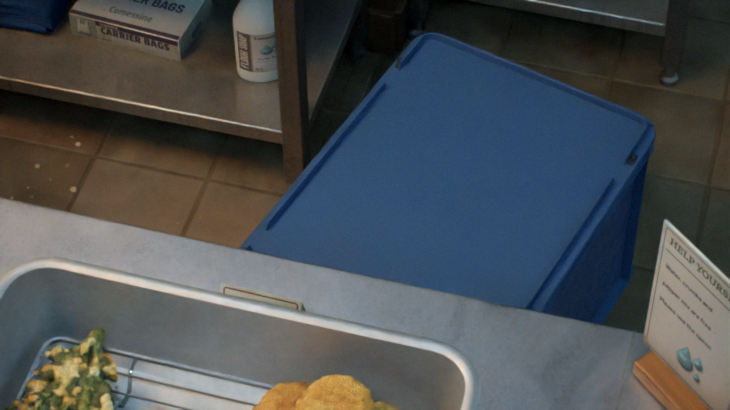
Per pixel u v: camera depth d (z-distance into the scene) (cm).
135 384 141.5
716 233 277.6
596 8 292.2
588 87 299.7
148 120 295.9
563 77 301.4
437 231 236.8
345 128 248.0
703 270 129.0
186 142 292.4
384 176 243.5
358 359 136.4
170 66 281.4
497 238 235.8
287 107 266.6
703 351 134.1
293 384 135.5
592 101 252.2
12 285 139.0
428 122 250.3
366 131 249.3
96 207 283.1
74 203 283.8
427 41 261.4
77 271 139.4
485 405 139.8
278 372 139.6
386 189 241.9
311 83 278.4
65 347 143.8
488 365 142.5
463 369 132.5
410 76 256.5
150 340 141.5
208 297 137.3
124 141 292.8
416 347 134.0
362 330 135.0
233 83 278.6
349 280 148.6
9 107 298.6
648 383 139.8
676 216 280.1
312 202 240.5
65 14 290.1
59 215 153.8
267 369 139.7
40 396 136.1
